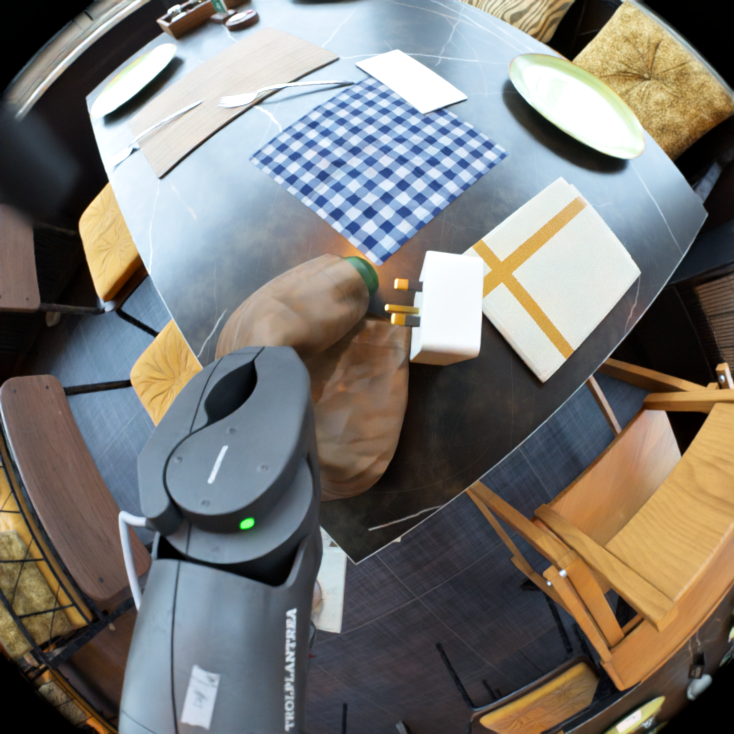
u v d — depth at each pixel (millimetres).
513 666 980
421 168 310
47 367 1175
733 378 555
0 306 322
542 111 287
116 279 611
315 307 244
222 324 323
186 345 587
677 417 959
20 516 723
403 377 280
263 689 58
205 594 75
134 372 594
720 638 226
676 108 339
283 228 321
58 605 618
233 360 169
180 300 328
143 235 336
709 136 367
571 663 545
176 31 334
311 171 320
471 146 308
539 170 303
